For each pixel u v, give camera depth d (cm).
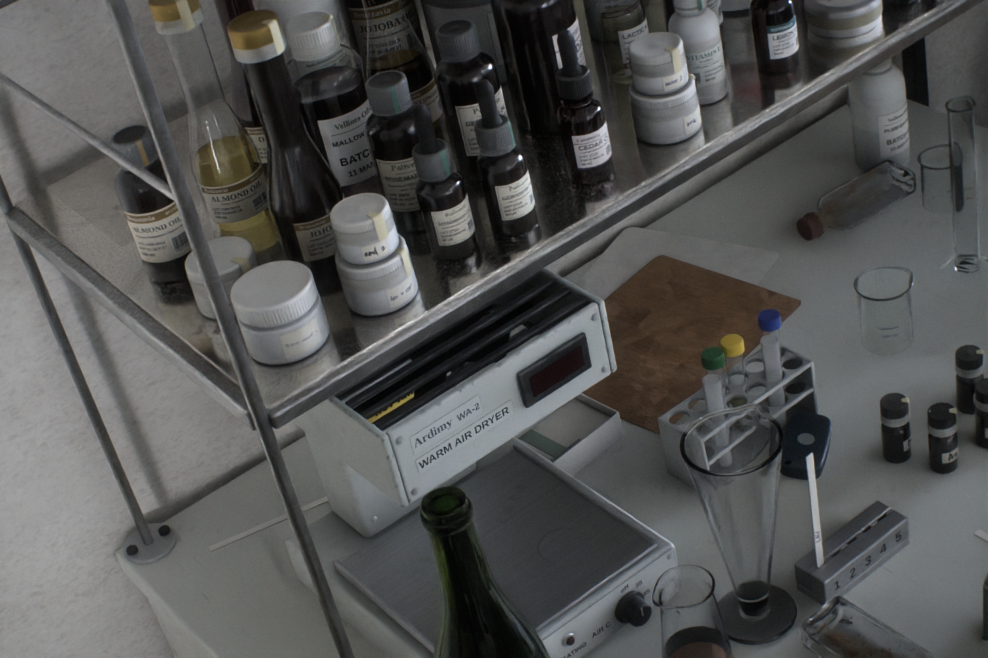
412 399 129.5
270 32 109.3
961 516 140.4
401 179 118.4
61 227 132.2
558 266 182.4
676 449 148.6
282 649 144.0
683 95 122.0
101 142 106.2
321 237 117.0
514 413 123.1
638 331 169.8
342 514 146.4
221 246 117.6
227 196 123.0
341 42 133.8
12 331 145.9
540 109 127.4
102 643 164.7
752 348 164.0
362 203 112.1
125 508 160.3
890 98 178.4
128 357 154.2
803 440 149.6
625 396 162.1
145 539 157.5
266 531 156.9
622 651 136.2
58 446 153.2
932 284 166.6
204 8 145.3
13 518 153.1
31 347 147.6
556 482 145.3
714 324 168.2
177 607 150.8
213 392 111.6
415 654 132.9
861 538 136.7
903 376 156.4
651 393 161.7
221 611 149.3
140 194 117.8
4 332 145.5
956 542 138.2
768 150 195.6
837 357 160.6
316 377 109.5
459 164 125.8
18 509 153.1
